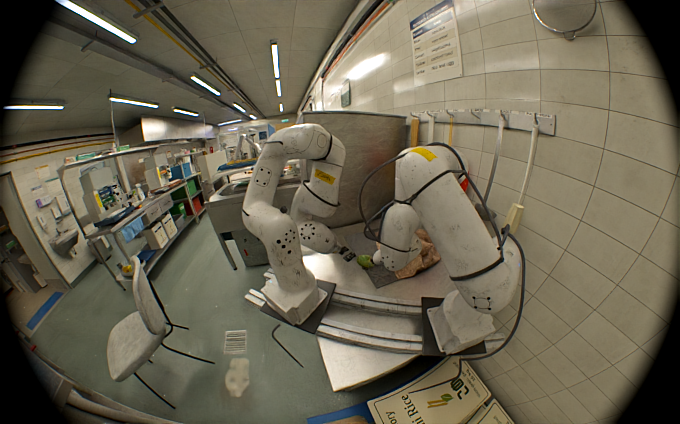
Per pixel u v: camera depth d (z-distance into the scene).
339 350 0.311
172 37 0.506
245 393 0.468
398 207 0.335
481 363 0.386
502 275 0.118
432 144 0.236
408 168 0.206
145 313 0.300
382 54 0.788
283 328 0.950
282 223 0.287
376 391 0.545
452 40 0.356
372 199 0.892
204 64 1.266
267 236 0.283
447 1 0.258
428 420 0.234
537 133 0.215
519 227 0.337
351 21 0.881
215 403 0.345
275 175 0.386
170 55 0.744
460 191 0.159
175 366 0.436
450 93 0.489
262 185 0.362
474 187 0.192
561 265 0.184
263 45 1.329
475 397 0.251
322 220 0.840
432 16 0.361
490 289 0.124
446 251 0.174
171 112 2.354
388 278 0.528
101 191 0.536
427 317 0.332
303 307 0.343
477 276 0.137
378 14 0.615
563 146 0.163
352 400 0.506
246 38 1.082
